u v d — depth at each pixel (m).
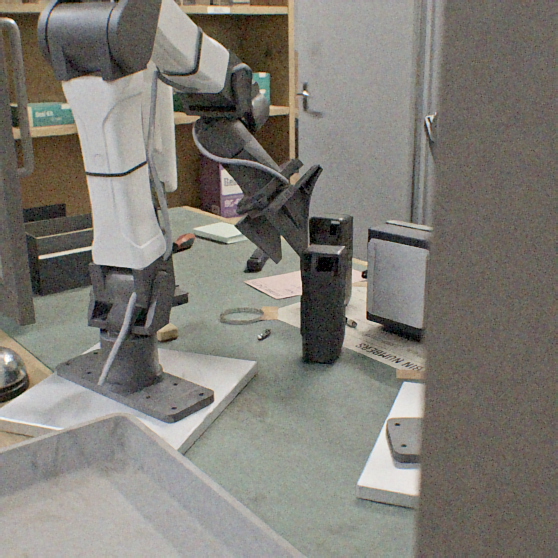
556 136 0.154
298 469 0.725
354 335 1.040
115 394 0.825
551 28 0.151
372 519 0.649
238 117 0.964
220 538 0.613
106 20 0.693
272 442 0.773
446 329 0.188
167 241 0.827
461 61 0.169
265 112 1.056
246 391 0.883
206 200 2.644
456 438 0.193
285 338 1.034
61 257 1.219
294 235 1.000
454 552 0.202
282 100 2.602
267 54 2.616
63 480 0.704
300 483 0.702
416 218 3.725
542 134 0.157
